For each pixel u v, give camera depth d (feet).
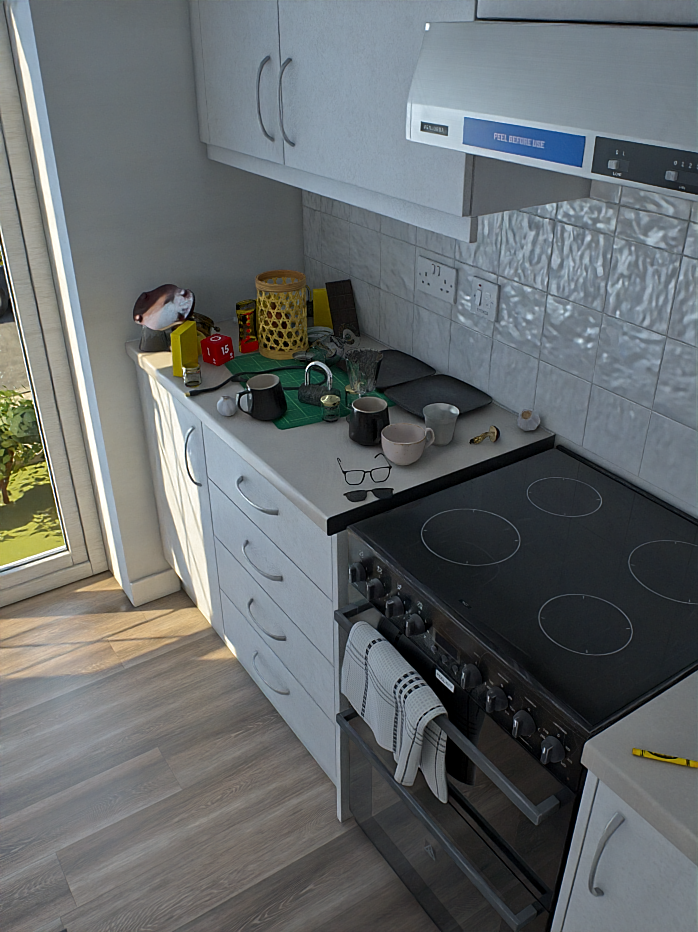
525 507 5.122
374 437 5.644
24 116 6.910
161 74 6.676
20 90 6.800
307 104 5.499
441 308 6.550
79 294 7.089
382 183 5.050
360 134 5.095
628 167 2.998
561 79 3.191
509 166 4.551
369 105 4.933
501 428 5.947
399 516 5.047
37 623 8.609
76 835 6.404
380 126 4.902
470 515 5.049
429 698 4.423
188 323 6.822
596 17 3.437
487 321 6.128
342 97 5.141
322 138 5.465
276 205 7.770
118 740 7.240
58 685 7.826
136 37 6.446
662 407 4.990
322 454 5.634
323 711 6.113
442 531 4.902
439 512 5.082
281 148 5.954
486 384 6.349
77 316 7.316
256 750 7.137
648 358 4.974
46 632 8.486
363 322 7.589
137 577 8.736
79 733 7.310
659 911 3.436
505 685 4.016
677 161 2.822
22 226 7.299
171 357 7.171
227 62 6.266
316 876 6.095
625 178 3.023
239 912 5.851
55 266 7.490
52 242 7.333
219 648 8.265
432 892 5.469
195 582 8.024
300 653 6.154
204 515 7.168
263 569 6.307
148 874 6.113
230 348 7.006
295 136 5.745
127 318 7.429
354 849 6.290
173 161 7.044
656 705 3.618
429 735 4.560
